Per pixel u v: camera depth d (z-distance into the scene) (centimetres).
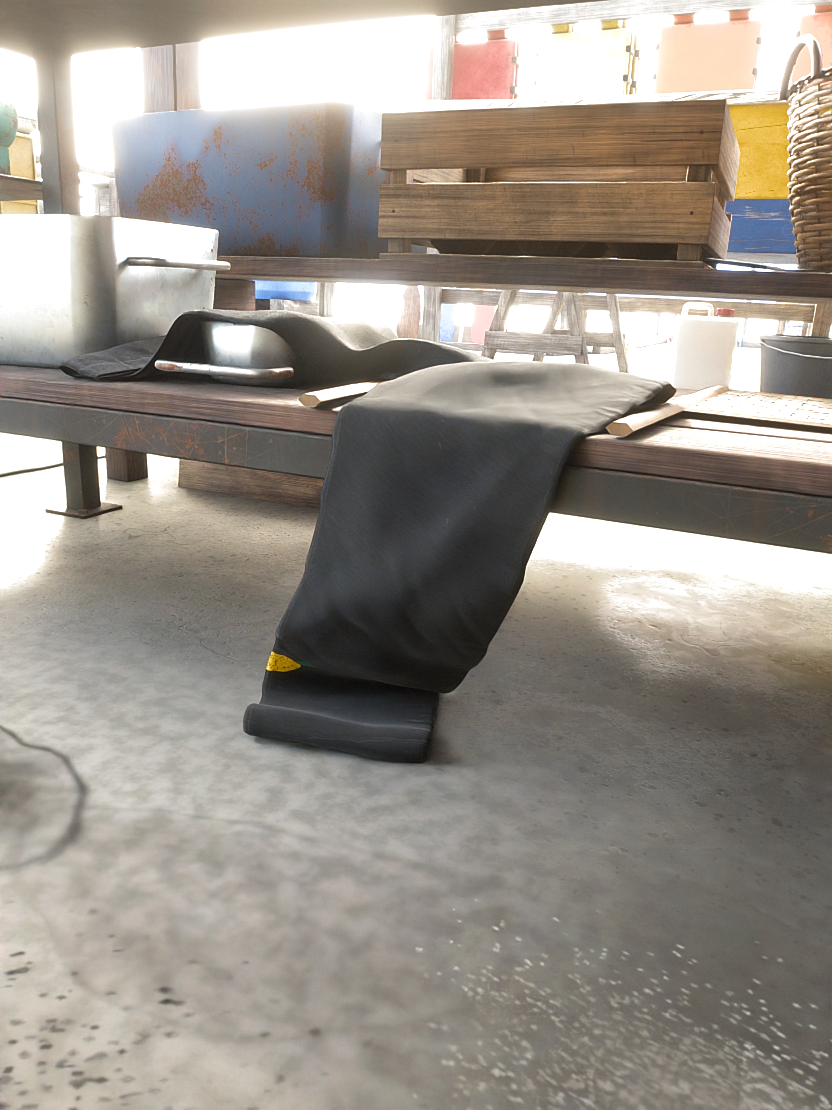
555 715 65.3
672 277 92.1
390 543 54.5
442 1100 33.1
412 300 572.0
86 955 39.5
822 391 243.7
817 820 52.9
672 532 120.8
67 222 67.3
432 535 53.2
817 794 55.8
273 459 57.5
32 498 123.5
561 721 64.4
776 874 47.6
